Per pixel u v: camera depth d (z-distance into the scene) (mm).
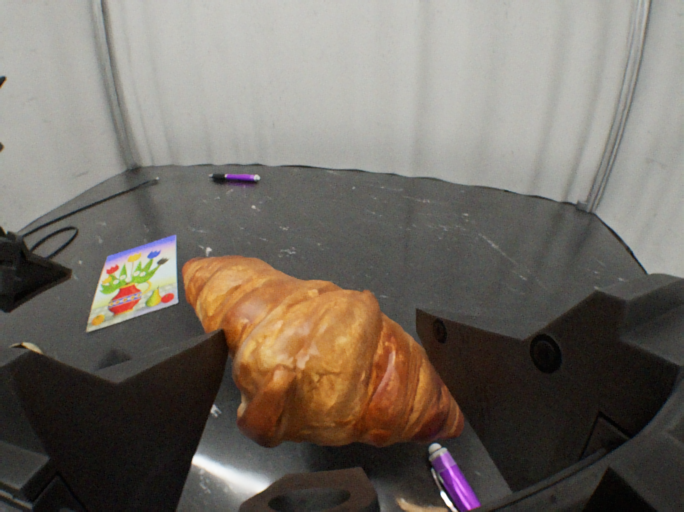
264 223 404
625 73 294
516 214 429
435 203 455
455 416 104
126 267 319
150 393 55
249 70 520
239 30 473
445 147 513
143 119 647
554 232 381
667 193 254
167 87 572
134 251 350
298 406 84
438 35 398
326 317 89
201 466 144
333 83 494
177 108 605
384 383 89
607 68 318
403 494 133
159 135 680
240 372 91
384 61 446
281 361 83
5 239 128
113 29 498
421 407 90
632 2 224
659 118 258
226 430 167
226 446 158
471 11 346
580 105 372
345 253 340
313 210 435
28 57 348
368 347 90
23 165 428
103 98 596
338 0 397
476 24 357
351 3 399
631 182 342
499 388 59
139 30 501
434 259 327
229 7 440
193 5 440
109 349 214
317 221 405
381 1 379
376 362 91
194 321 250
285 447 160
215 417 175
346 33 434
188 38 496
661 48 216
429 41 406
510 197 488
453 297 274
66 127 514
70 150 545
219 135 628
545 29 322
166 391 61
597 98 357
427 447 157
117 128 663
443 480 132
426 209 436
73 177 573
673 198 241
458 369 77
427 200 464
